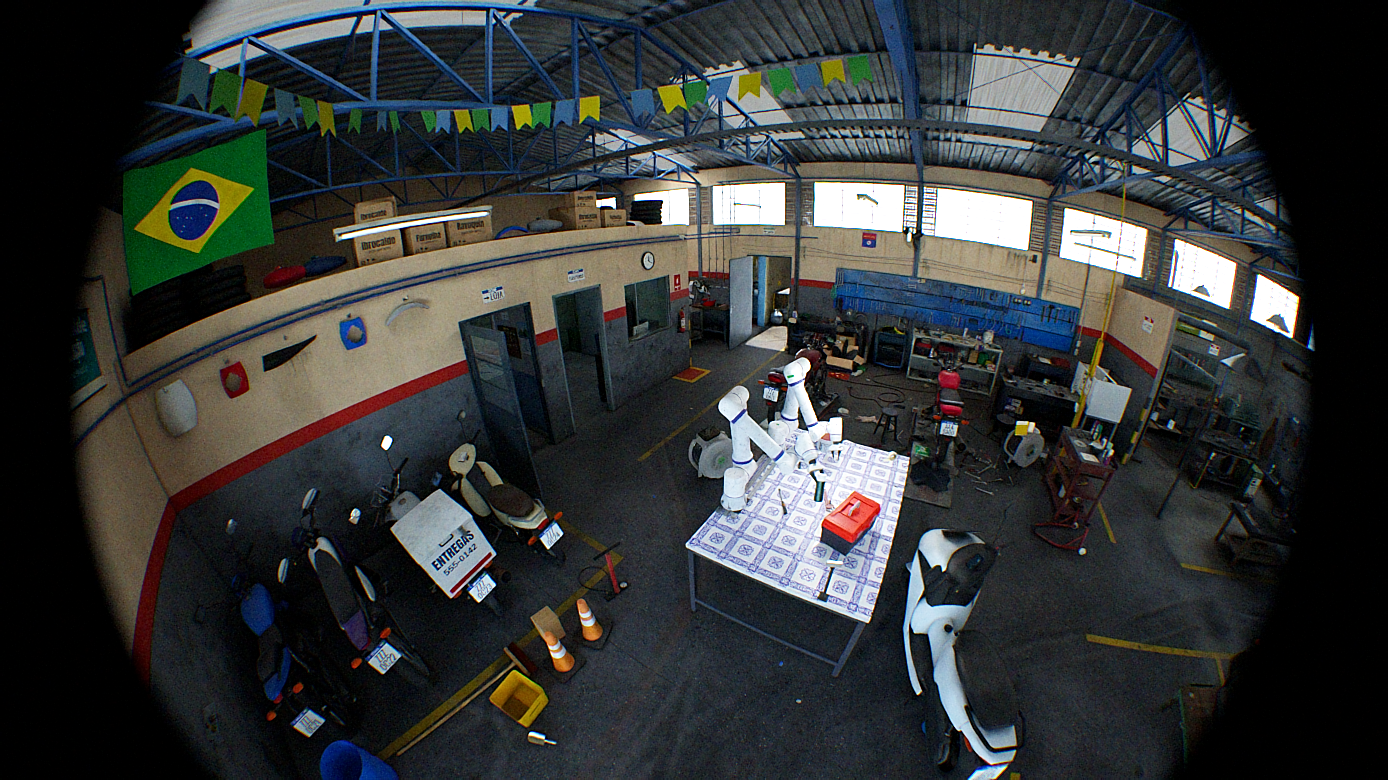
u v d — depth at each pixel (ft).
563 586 10.104
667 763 5.651
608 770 5.451
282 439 7.470
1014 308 19.012
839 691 6.870
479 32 7.534
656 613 9.331
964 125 5.140
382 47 5.871
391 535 10.978
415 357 11.067
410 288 10.394
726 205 28.461
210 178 2.635
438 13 5.565
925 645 6.783
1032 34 5.672
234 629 4.657
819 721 6.273
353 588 6.081
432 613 8.662
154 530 2.926
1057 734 4.104
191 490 4.795
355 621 5.313
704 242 30.623
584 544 11.712
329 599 5.634
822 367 18.723
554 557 10.730
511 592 9.751
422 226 10.736
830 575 6.302
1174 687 3.009
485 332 11.372
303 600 7.803
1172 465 10.813
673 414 19.886
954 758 4.690
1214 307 9.468
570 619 9.064
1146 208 11.252
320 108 2.813
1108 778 2.366
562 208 17.996
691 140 8.470
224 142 4.657
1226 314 8.820
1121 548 8.062
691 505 13.440
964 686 4.462
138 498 2.636
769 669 7.648
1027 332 18.937
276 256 16.282
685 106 5.376
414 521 6.752
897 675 6.942
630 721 6.538
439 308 11.458
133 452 2.855
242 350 6.108
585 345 29.051
